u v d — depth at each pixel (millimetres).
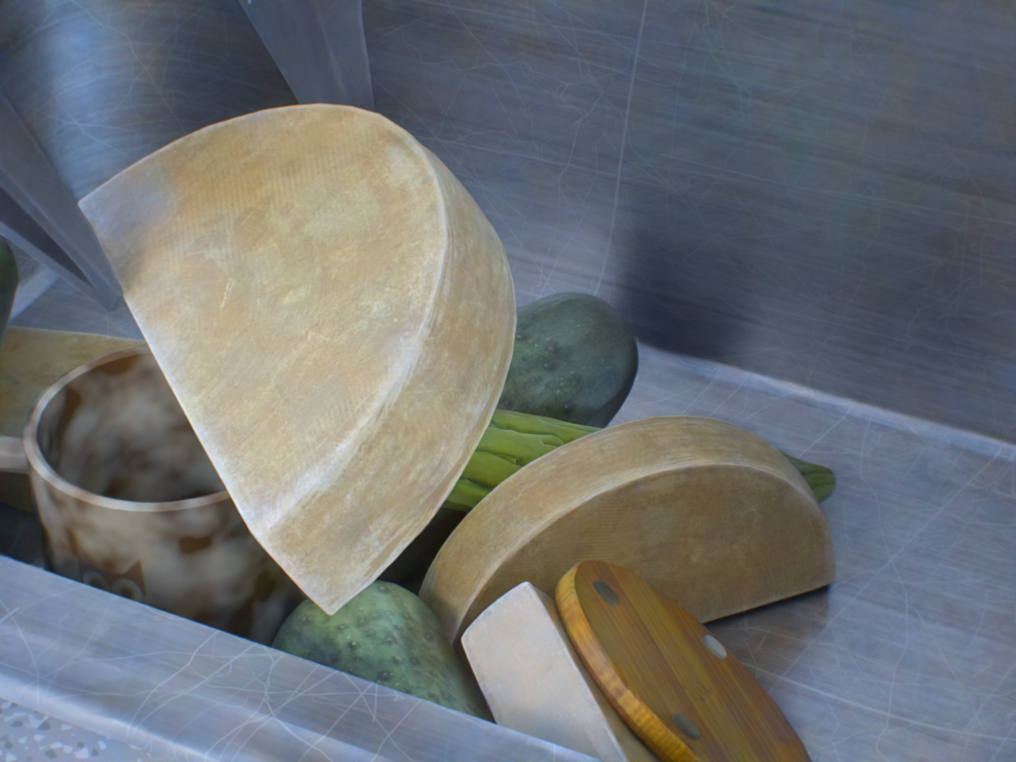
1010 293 872
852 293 899
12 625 571
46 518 756
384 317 489
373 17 931
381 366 481
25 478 861
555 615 726
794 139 879
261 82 967
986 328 883
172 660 562
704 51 878
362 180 521
